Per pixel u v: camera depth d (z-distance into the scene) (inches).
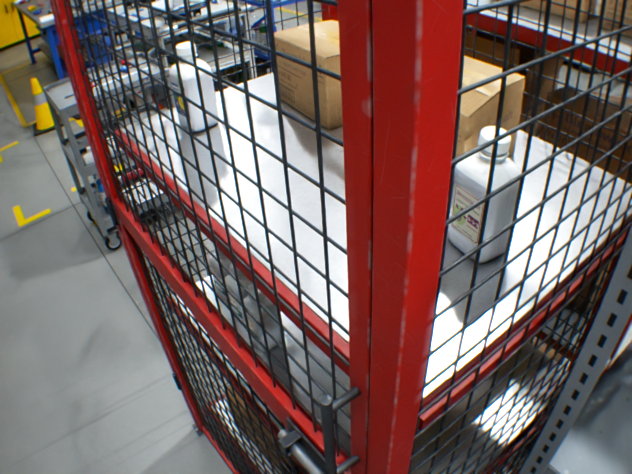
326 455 20.67
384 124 11.49
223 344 34.96
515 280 27.66
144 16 131.02
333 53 38.60
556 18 45.40
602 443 30.28
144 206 108.41
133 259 52.26
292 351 51.89
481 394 46.18
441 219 13.06
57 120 102.50
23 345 90.01
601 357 22.97
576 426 31.60
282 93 46.37
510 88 33.13
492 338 24.73
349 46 11.41
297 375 49.57
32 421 76.86
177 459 71.78
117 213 48.55
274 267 22.51
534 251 29.35
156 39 22.15
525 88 53.32
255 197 35.35
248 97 17.49
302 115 44.52
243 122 44.28
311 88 41.45
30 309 97.48
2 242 115.84
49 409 78.80
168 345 60.98
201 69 19.90
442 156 11.78
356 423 21.15
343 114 12.76
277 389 30.46
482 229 16.43
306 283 28.66
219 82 18.72
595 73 173.50
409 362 16.06
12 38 259.07
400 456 20.29
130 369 85.18
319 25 44.69
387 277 14.15
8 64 235.46
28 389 82.01
